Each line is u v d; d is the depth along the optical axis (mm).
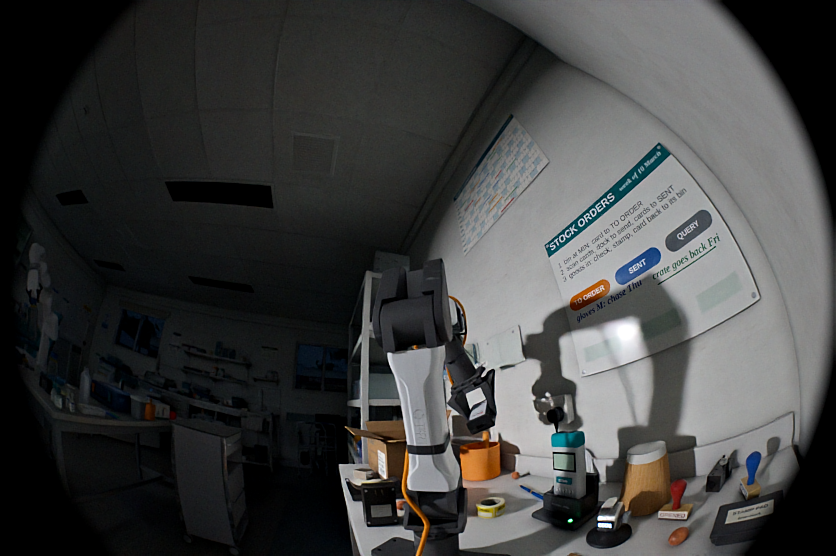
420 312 275
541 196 674
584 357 469
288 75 780
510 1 212
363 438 868
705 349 206
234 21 350
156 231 1465
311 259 2363
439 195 1515
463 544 231
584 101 463
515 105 791
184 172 1072
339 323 4141
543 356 608
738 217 138
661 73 108
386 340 279
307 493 1833
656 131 279
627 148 369
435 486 233
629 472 205
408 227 2053
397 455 602
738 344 139
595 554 113
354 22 591
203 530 448
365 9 536
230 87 704
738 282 146
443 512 219
